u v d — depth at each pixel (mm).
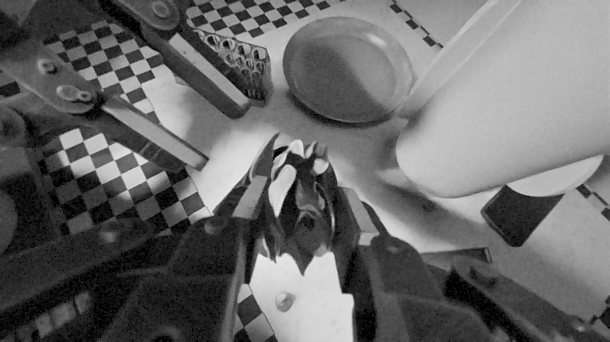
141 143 85
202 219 56
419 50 485
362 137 404
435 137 252
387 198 369
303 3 507
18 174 304
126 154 362
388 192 373
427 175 290
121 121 81
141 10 78
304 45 456
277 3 501
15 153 313
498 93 178
